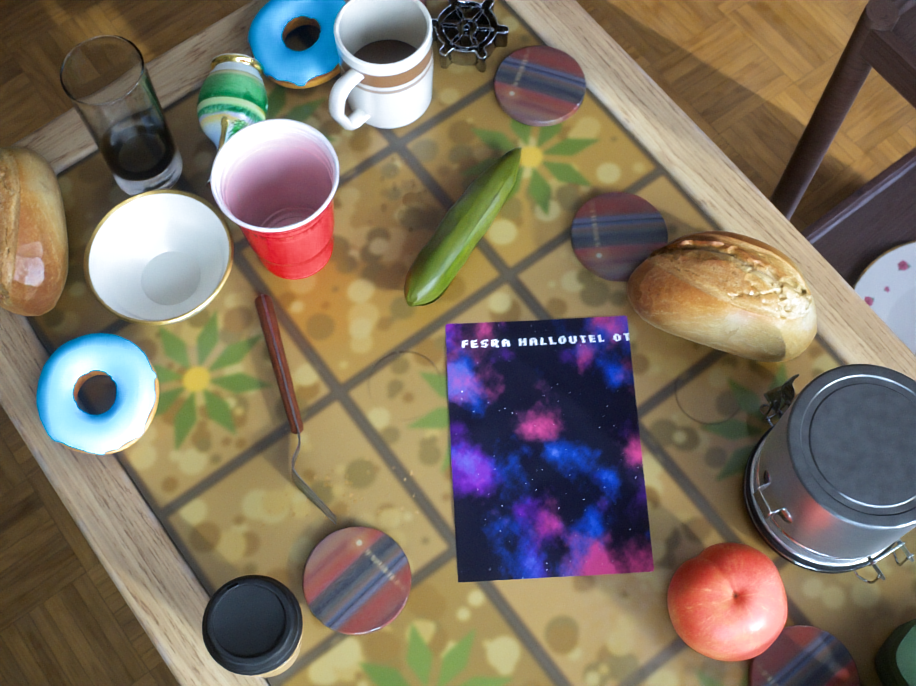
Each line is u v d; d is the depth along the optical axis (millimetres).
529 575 872
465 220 944
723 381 931
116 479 900
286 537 884
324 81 1022
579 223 973
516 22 1060
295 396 913
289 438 913
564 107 1015
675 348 942
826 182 1750
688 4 1872
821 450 782
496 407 922
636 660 850
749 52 1838
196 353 940
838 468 777
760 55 1836
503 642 855
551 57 1034
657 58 1832
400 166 1004
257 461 906
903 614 862
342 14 946
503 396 926
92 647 1494
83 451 886
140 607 863
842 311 953
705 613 793
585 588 870
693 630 800
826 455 781
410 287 922
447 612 863
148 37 1848
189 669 846
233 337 945
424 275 920
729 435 914
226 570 875
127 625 1505
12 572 1530
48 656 1490
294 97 1030
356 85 961
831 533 791
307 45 1051
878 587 870
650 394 927
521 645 854
